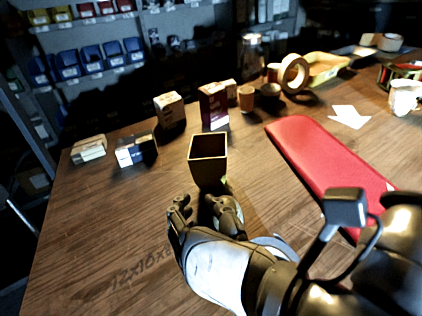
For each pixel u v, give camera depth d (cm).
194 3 168.1
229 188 45.5
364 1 209.7
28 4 149.7
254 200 42.3
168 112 64.3
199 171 40.5
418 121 57.5
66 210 45.2
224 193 44.5
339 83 81.9
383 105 65.8
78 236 39.9
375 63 94.7
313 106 69.8
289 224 37.5
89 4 150.7
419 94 54.1
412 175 43.2
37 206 170.8
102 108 172.1
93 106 186.3
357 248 14.4
